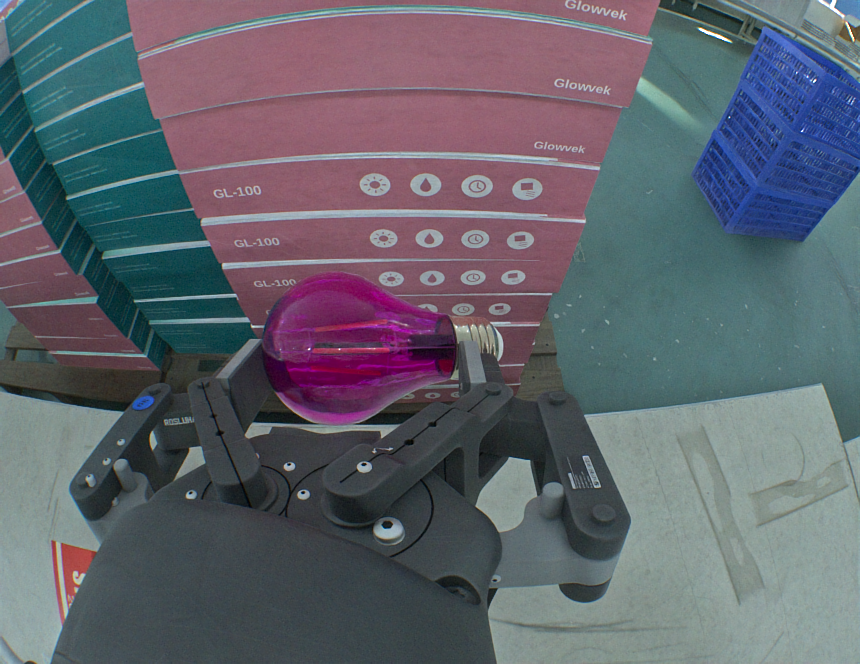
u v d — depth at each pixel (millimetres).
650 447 390
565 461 96
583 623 290
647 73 2738
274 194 434
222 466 67
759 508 369
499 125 415
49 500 198
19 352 765
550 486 88
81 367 765
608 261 1527
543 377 1079
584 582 79
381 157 424
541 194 501
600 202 1708
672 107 2451
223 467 67
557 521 87
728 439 409
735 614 303
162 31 217
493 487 346
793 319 1575
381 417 1071
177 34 228
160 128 400
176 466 97
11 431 204
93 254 549
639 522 348
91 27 213
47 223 385
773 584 323
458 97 379
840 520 369
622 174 1858
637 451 386
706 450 398
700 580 322
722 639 288
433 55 326
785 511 370
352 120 378
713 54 3673
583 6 300
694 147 2186
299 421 1013
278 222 464
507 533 83
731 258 1692
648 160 1980
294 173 416
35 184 324
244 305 589
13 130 218
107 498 57
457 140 424
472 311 698
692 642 286
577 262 1495
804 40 3699
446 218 509
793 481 391
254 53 275
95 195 435
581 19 312
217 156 365
